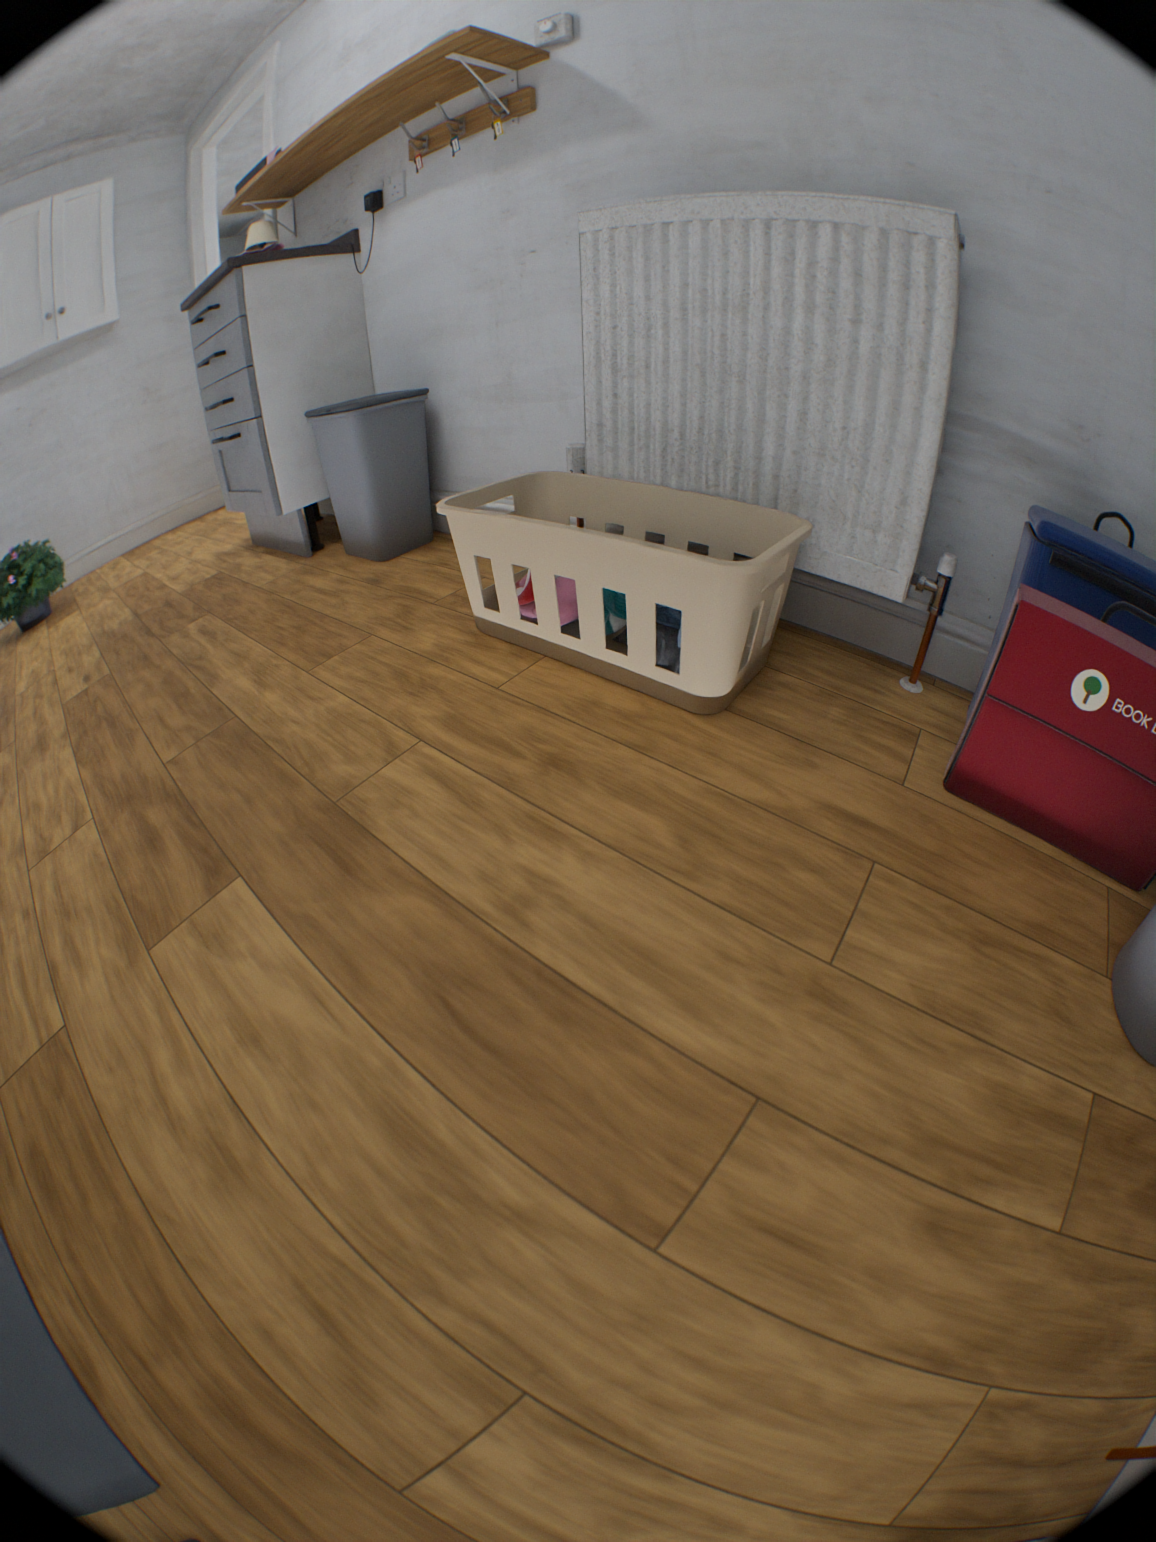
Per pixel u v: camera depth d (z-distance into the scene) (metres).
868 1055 0.409
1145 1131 0.268
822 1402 0.187
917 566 0.784
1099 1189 0.248
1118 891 0.490
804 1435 0.166
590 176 0.635
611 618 0.864
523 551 0.780
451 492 1.357
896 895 0.533
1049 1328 0.166
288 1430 0.156
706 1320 0.259
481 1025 0.453
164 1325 0.199
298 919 0.534
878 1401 0.174
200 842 0.613
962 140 0.274
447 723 0.778
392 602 1.106
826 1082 0.396
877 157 0.380
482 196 0.756
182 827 0.633
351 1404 0.191
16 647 1.287
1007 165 0.262
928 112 0.265
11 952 0.453
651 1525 0.113
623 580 0.703
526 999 0.473
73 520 1.660
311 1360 0.215
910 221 0.378
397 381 1.230
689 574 0.633
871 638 0.897
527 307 0.904
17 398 1.117
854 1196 0.318
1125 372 0.366
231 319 0.900
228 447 1.241
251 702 0.850
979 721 0.565
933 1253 0.264
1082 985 0.412
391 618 1.047
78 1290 0.187
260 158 1.520
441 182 0.763
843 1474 0.125
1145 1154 0.250
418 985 0.482
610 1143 0.374
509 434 1.141
